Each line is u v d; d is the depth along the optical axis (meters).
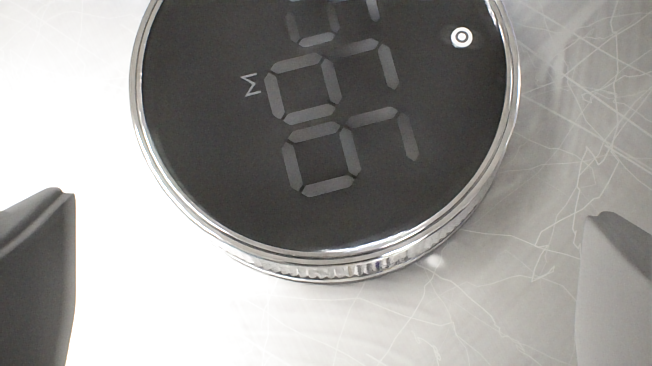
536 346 0.208
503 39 0.202
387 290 0.212
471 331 0.209
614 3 0.225
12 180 0.221
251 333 0.211
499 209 0.215
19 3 0.231
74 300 0.106
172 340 0.212
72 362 0.211
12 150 0.223
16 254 0.086
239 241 0.197
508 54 0.202
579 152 0.217
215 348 0.211
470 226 0.214
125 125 0.223
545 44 0.223
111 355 0.211
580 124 0.219
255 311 0.212
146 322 0.213
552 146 0.218
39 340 0.094
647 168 0.216
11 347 0.086
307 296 0.213
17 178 0.221
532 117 0.219
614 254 0.094
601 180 0.216
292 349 0.210
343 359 0.209
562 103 0.220
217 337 0.211
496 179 0.217
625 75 0.221
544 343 0.208
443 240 0.209
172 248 0.216
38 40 0.229
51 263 0.096
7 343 0.085
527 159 0.217
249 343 0.211
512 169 0.217
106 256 0.216
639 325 0.087
